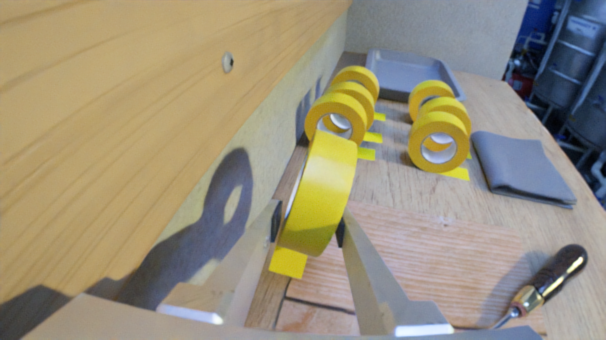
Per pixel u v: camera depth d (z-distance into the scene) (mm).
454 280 207
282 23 175
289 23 189
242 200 204
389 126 387
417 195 284
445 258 224
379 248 233
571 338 160
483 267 215
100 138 61
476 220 258
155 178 86
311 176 125
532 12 2356
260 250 99
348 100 295
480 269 214
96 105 58
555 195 267
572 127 1587
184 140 99
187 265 139
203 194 146
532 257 221
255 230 104
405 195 284
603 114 1329
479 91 523
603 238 233
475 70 629
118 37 59
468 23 562
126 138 70
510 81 2541
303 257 183
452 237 241
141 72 70
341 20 545
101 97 59
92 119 57
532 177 293
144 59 70
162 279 117
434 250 230
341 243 127
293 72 273
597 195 1155
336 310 191
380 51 595
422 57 578
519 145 344
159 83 79
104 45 55
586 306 178
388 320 51
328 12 324
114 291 71
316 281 209
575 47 1617
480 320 179
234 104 135
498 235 241
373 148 345
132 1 59
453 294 198
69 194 54
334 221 126
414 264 220
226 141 134
